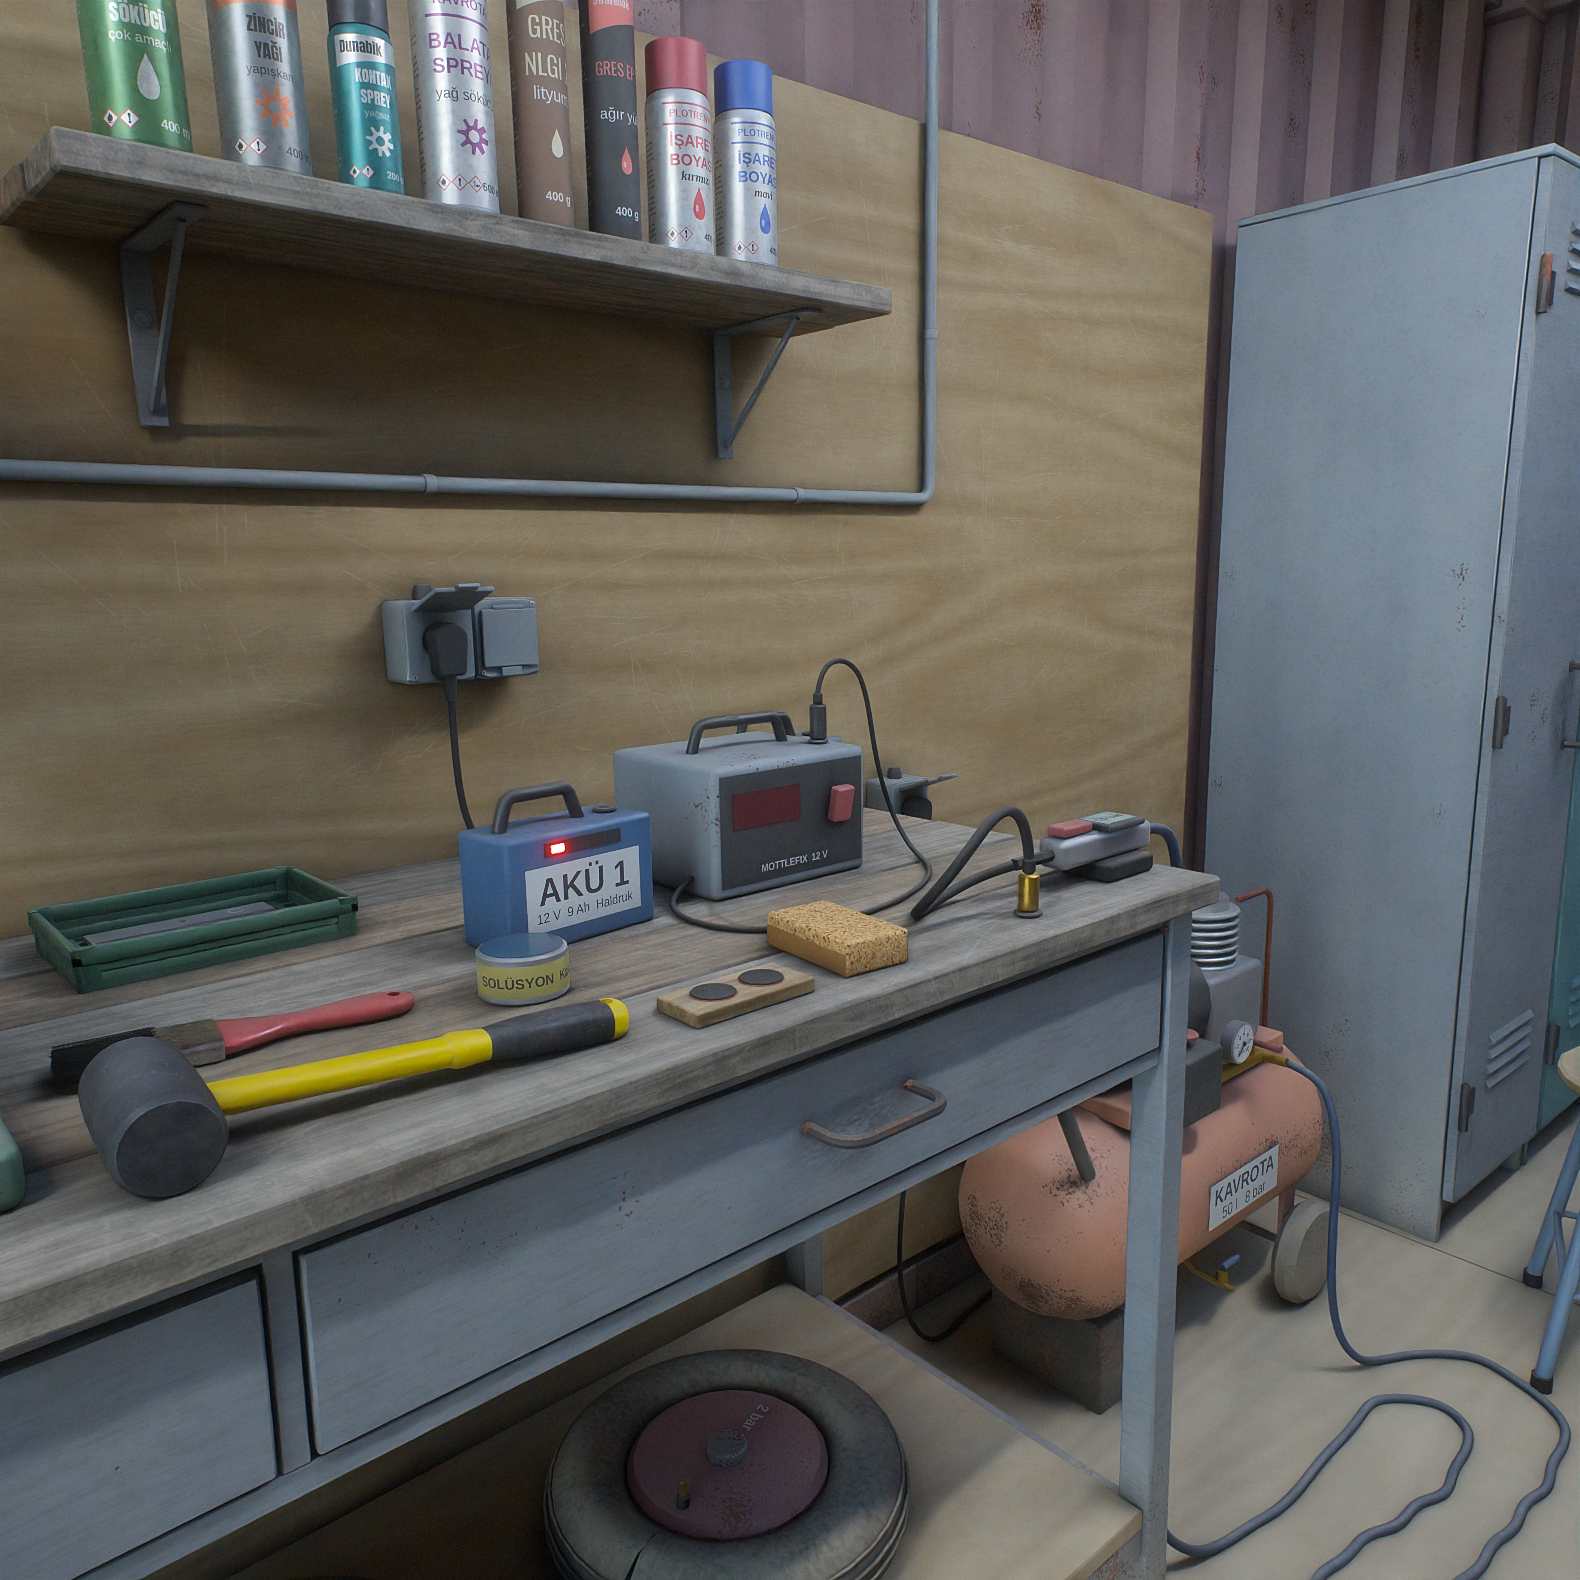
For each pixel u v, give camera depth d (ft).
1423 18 8.553
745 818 3.810
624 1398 4.584
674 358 4.833
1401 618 6.880
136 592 3.690
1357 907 7.290
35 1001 3.047
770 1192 2.940
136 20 2.981
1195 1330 6.440
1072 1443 5.641
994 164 5.883
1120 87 6.691
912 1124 3.002
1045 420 6.386
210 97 3.656
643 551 4.854
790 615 5.405
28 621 3.520
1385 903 7.164
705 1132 2.777
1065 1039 3.681
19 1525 1.943
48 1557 1.977
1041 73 6.263
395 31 3.979
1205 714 8.101
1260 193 7.520
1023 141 6.242
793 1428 4.450
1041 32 6.223
